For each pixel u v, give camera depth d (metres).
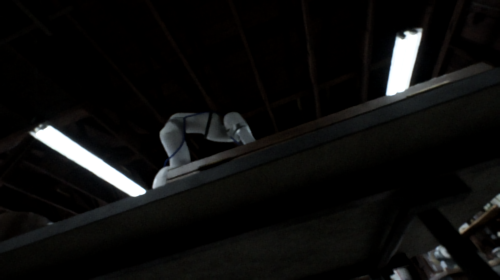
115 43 2.527
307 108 4.578
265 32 2.921
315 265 0.590
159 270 0.414
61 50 2.440
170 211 0.260
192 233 0.285
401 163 0.251
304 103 4.524
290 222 0.260
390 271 0.608
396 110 0.207
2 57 1.822
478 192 0.376
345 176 0.265
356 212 0.356
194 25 2.579
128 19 2.330
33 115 2.191
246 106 4.372
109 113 3.539
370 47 2.131
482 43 1.928
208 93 2.308
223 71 3.359
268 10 2.650
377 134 0.214
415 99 0.208
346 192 0.251
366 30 2.061
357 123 0.213
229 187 0.242
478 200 0.407
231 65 3.291
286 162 0.225
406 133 0.220
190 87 3.485
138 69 2.927
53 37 2.298
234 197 0.260
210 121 0.777
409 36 1.627
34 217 0.398
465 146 0.239
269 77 3.766
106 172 2.192
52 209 5.195
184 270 0.439
